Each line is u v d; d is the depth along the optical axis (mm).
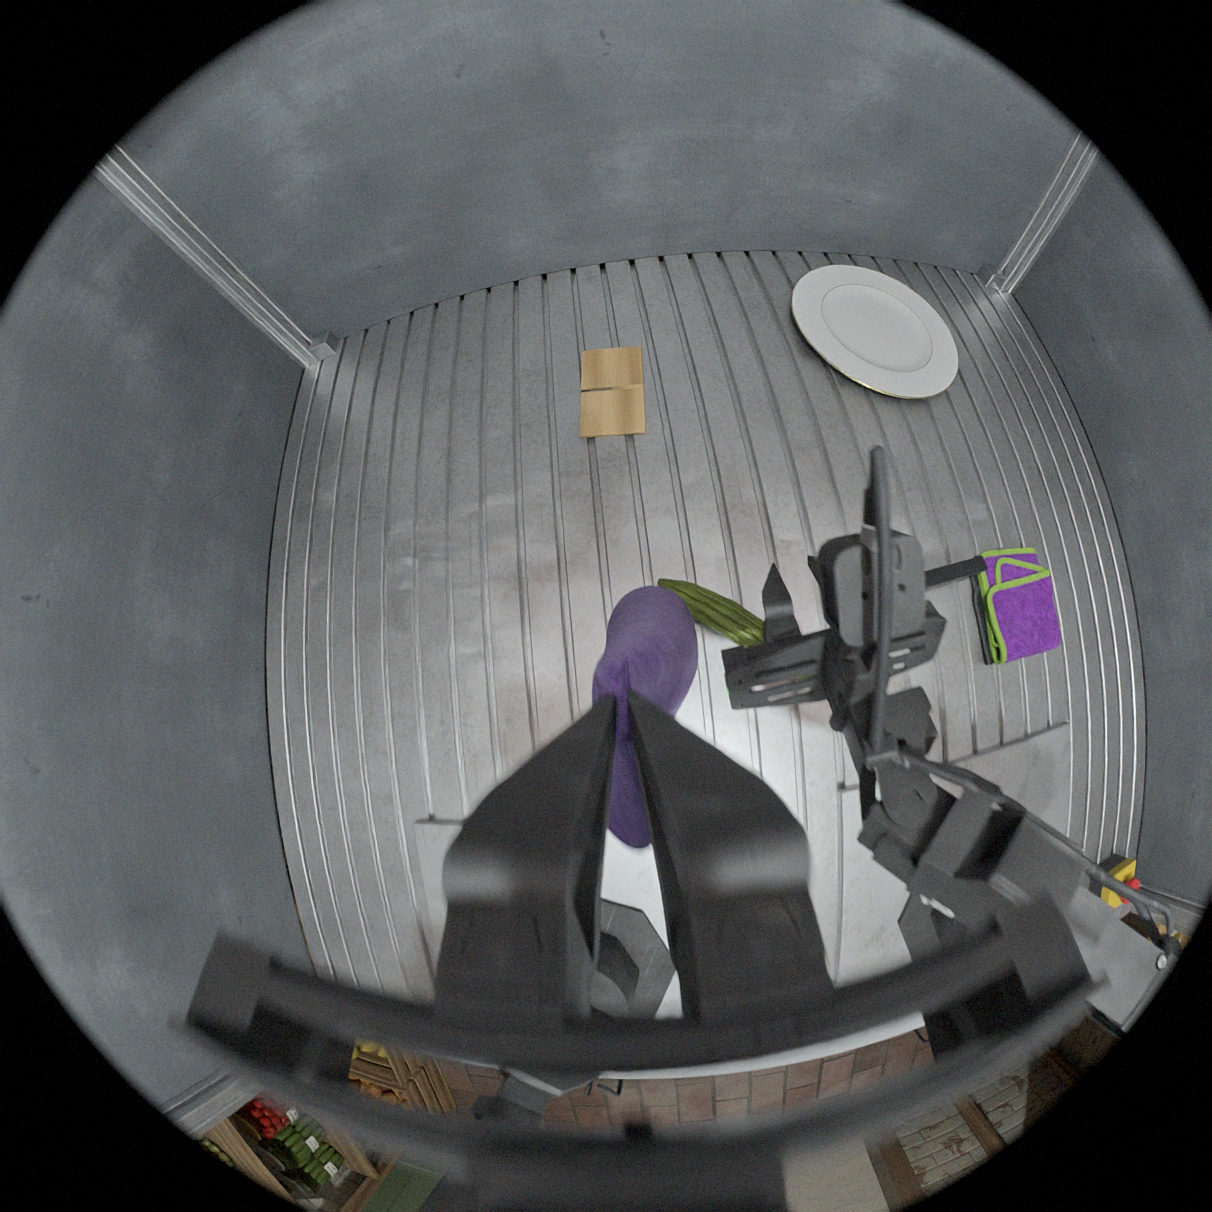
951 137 269
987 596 424
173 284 329
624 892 436
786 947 51
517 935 56
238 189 294
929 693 439
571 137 370
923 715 199
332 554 577
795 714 470
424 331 623
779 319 545
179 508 415
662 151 397
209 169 239
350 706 529
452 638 538
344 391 626
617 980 353
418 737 510
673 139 377
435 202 439
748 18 182
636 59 256
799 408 516
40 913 115
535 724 507
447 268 566
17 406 150
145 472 354
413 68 227
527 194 455
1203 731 228
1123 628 392
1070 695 399
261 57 125
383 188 391
